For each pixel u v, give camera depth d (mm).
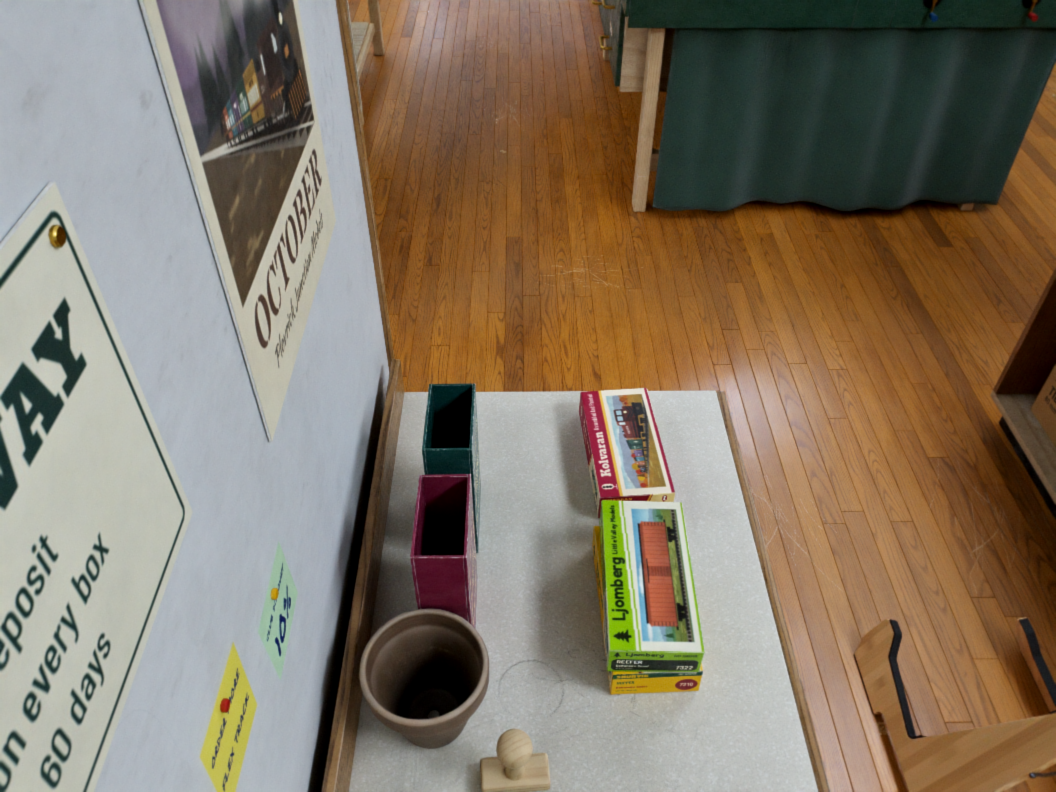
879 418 2400
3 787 293
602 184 3362
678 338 2659
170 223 445
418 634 799
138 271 407
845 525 2121
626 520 891
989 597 1970
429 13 4754
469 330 2686
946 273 2921
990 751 1480
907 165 3024
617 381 2512
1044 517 2141
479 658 769
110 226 379
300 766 700
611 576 840
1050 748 1380
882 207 3140
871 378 2524
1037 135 3680
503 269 2932
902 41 2758
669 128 2939
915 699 1785
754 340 2653
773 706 825
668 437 1091
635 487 977
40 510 317
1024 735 1429
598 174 3421
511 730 733
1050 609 1946
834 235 3094
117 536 377
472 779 773
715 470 1050
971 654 1862
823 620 1923
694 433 1096
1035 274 2917
